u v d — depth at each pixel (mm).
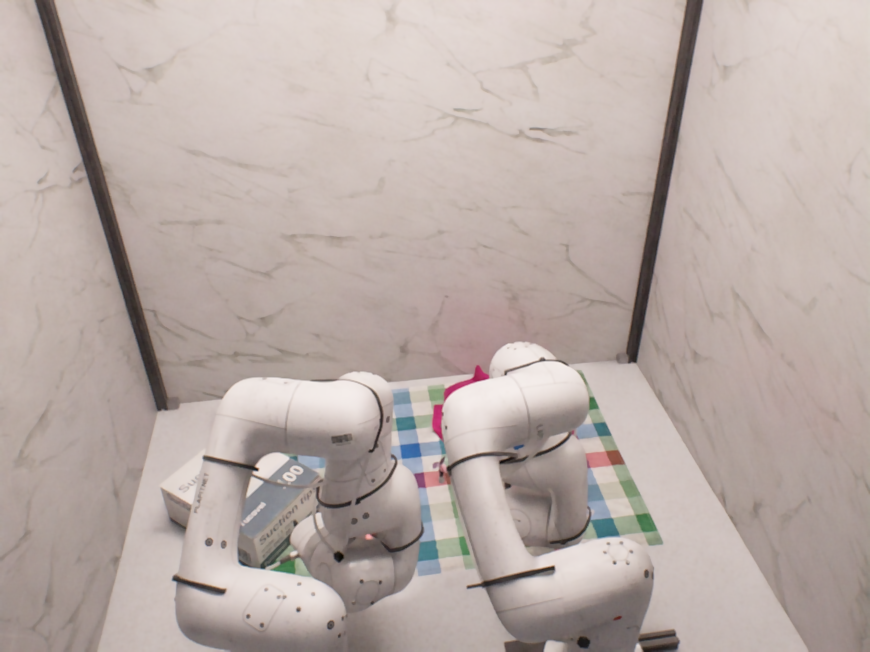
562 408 811
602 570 737
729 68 1060
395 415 1379
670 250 1307
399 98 1145
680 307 1287
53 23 993
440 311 1384
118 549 1109
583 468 939
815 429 933
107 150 1119
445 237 1297
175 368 1362
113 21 1021
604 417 1375
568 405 813
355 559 885
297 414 758
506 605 721
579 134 1226
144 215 1186
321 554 911
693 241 1217
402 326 1390
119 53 1045
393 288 1339
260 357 1379
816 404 927
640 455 1293
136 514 1184
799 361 954
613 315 1456
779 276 982
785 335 980
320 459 1284
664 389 1386
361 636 1008
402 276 1328
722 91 1084
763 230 1010
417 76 1130
